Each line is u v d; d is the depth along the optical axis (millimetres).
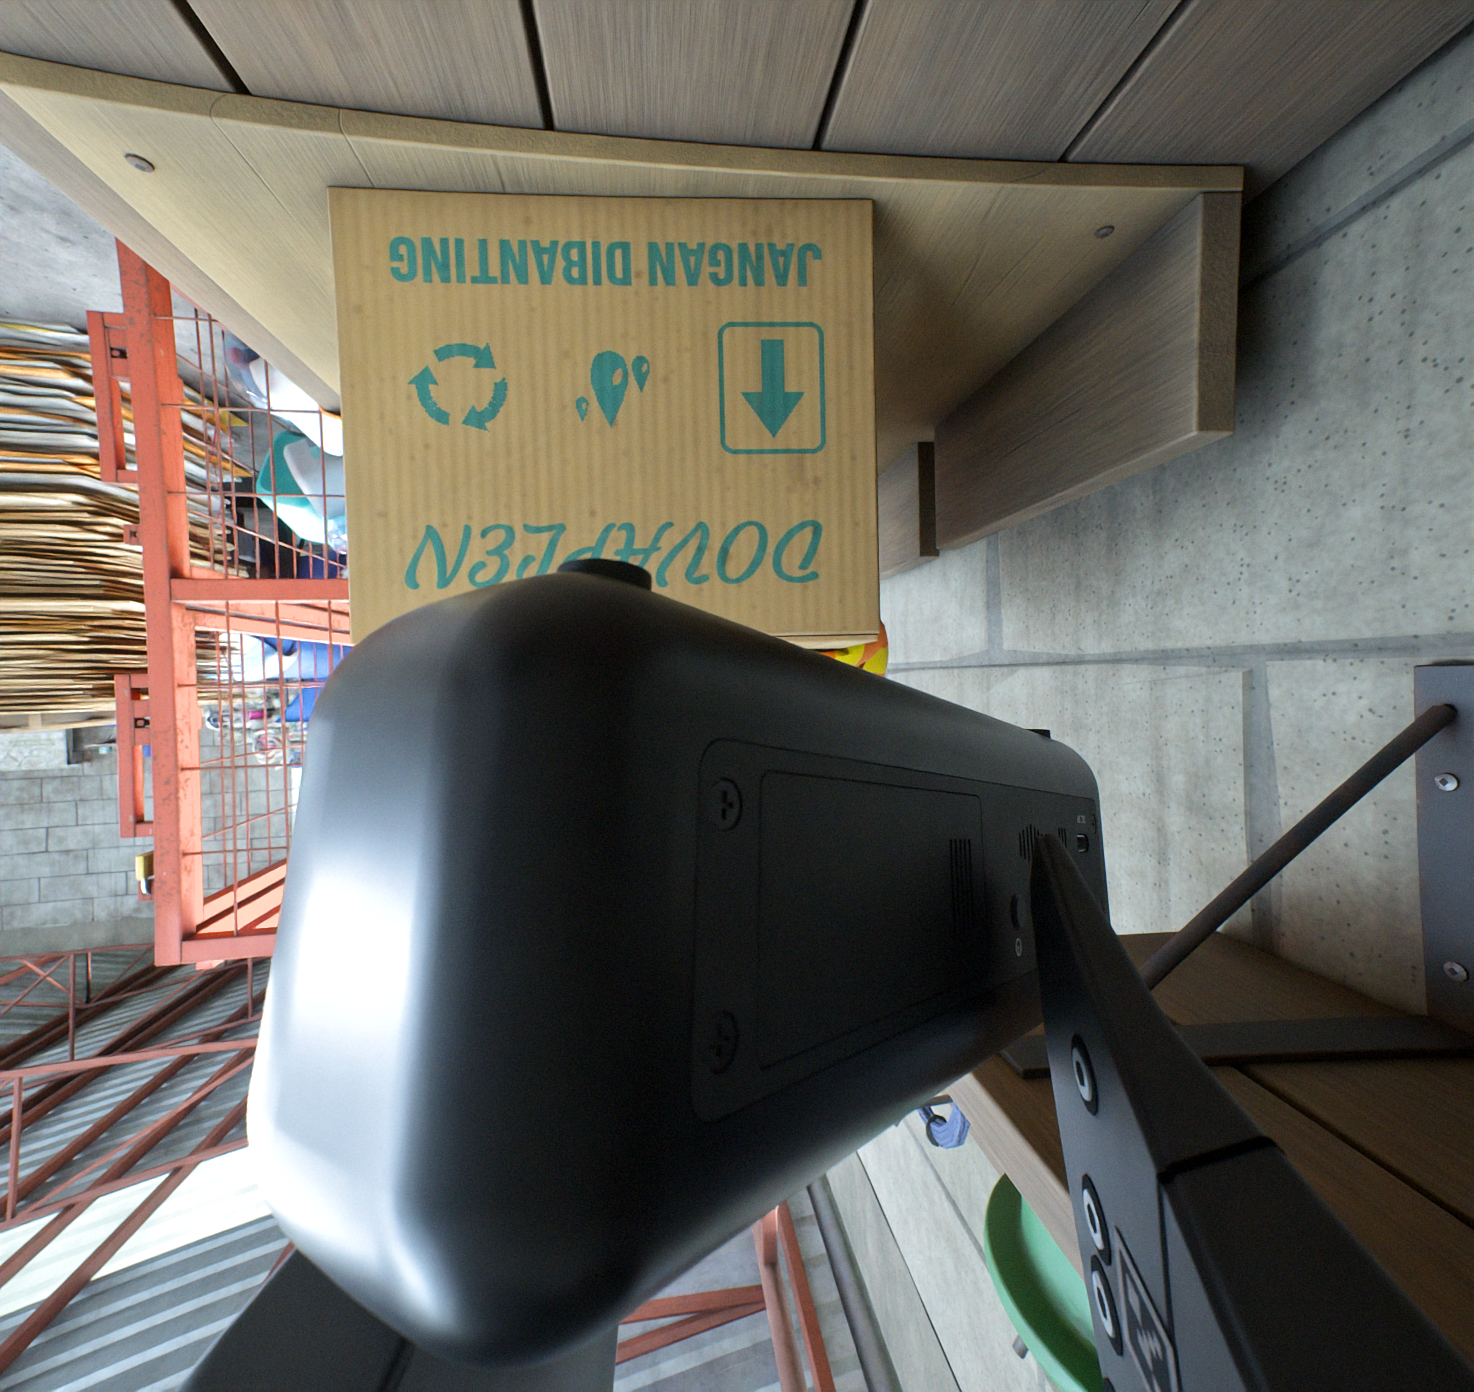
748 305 343
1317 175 365
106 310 1871
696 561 344
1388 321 332
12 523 1978
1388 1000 339
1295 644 376
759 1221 2658
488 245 336
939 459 654
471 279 336
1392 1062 289
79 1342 3352
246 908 1436
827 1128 64
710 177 329
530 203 336
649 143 320
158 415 1228
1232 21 283
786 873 62
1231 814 416
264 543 3860
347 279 333
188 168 325
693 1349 2513
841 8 266
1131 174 349
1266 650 394
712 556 344
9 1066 7082
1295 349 374
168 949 1244
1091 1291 91
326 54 283
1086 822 147
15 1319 3641
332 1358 63
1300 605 372
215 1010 7245
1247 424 401
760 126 316
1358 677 345
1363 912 347
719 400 343
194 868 1281
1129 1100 70
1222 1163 64
